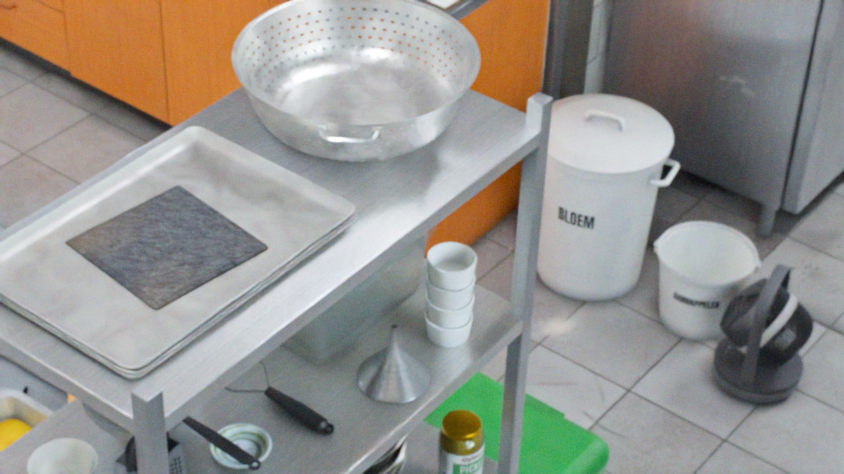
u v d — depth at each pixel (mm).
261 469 2706
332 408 2817
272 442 2753
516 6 4954
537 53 5175
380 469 3087
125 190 2579
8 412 3341
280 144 2711
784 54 4989
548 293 5160
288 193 2584
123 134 5751
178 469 2499
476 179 2652
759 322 4627
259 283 2427
